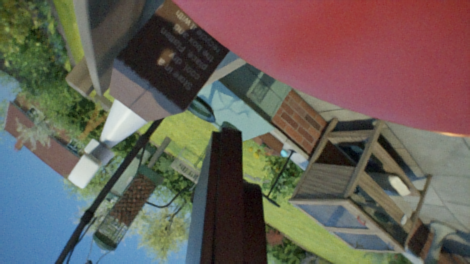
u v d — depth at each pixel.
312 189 2.193
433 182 2.434
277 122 2.461
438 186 2.429
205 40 0.138
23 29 5.426
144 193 0.666
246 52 0.056
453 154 1.911
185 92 0.133
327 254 15.987
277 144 2.486
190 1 0.051
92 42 0.237
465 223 2.716
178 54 0.132
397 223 2.296
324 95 0.053
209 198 0.050
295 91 2.563
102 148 0.334
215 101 1.553
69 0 4.107
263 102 1.548
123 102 0.218
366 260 9.712
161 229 23.013
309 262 21.253
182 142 10.288
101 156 0.334
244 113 1.522
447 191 2.392
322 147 2.457
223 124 1.037
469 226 2.727
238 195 0.051
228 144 0.060
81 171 0.306
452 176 2.147
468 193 2.211
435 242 3.007
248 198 0.061
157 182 0.683
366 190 1.952
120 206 0.647
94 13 0.189
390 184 2.284
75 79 0.456
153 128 0.927
